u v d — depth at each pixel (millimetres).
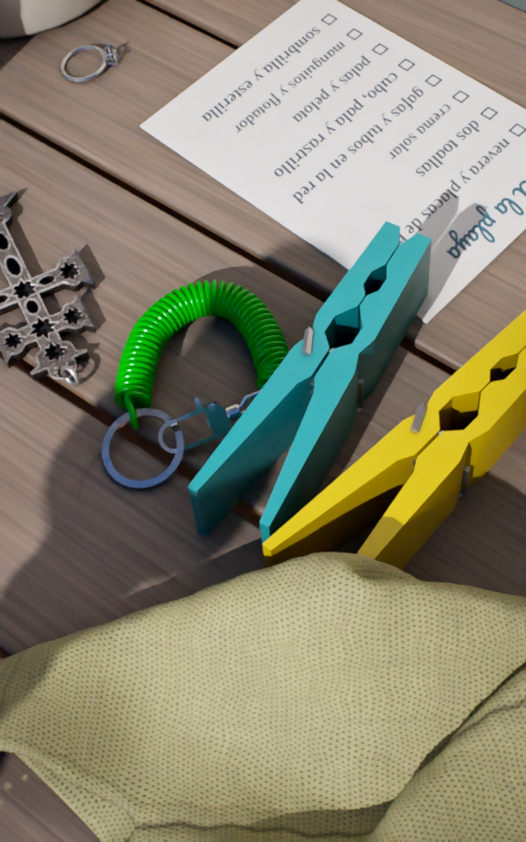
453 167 496
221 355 457
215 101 523
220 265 479
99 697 378
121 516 425
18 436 444
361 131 509
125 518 424
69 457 438
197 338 461
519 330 418
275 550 383
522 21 538
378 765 365
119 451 438
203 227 494
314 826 361
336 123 512
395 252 437
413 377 447
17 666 383
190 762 372
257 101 521
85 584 412
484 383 408
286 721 370
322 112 516
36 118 525
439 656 362
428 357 457
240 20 549
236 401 446
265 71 530
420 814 338
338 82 524
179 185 501
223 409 431
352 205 489
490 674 366
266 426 410
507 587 403
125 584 411
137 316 468
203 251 483
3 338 461
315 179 497
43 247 489
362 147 504
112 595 410
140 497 428
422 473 392
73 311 470
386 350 439
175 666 377
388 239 440
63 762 365
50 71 540
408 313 448
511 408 406
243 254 489
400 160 499
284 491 391
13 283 475
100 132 519
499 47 531
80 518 425
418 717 365
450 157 499
